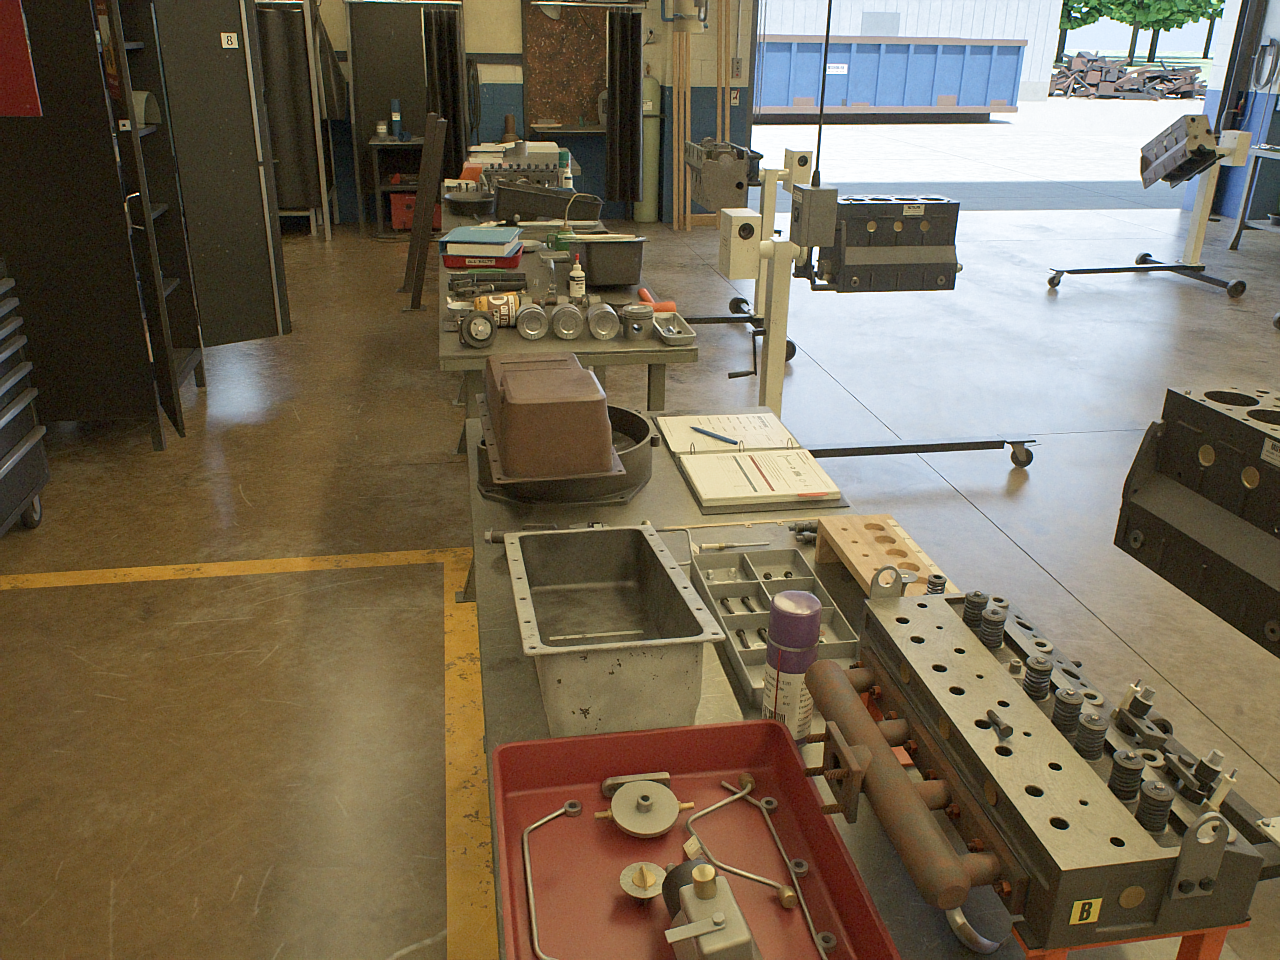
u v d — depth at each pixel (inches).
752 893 45.16
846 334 253.78
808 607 51.97
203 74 191.36
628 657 50.46
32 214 160.84
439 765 104.21
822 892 45.28
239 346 235.45
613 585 69.28
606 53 372.99
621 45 346.77
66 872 90.35
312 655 121.80
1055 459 181.87
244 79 196.09
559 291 146.33
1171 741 103.72
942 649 47.97
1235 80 413.46
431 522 154.63
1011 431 194.22
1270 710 115.22
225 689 115.34
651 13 372.40
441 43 336.64
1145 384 221.75
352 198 379.00
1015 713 43.57
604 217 396.85
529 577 68.42
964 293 295.64
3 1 125.73
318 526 152.75
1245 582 70.14
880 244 156.41
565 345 121.86
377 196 356.86
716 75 374.69
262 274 209.41
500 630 64.54
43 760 103.83
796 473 85.97
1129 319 272.03
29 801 98.40
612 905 44.41
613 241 142.76
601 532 68.80
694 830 48.63
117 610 130.22
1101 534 154.96
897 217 155.27
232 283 206.19
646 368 225.80
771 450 91.97
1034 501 165.43
